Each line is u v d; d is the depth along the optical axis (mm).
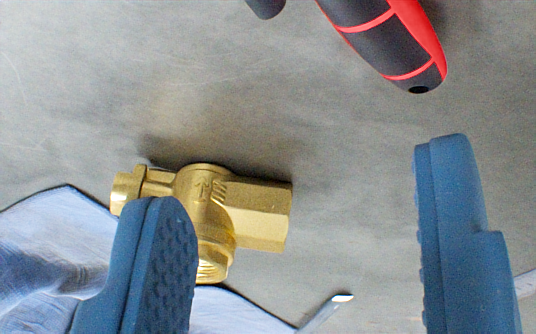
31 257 563
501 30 254
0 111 374
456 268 124
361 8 227
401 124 319
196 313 625
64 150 401
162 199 164
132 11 283
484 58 269
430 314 121
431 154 144
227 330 655
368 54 244
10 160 426
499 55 266
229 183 373
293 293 539
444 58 254
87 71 326
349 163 357
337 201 395
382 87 298
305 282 514
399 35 235
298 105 320
